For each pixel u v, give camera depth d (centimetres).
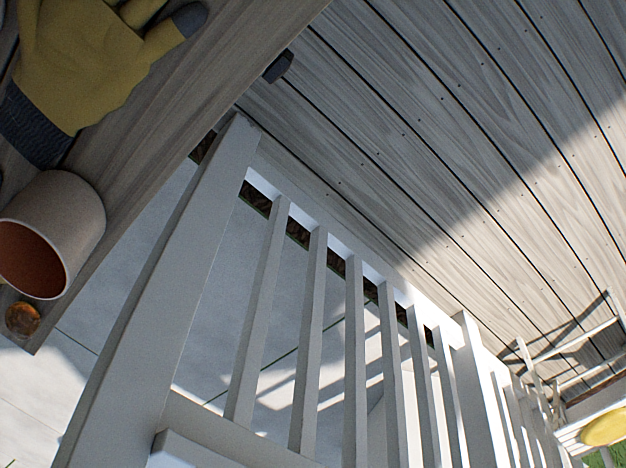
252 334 77.0
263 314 82.3
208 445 56.8
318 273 104.9
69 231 30.4
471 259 144.3
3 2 25.1
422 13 100.4
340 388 188.5
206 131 31.8
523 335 163.9
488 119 115.0
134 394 50.9
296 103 116.4
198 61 28.7
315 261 107.7
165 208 138.6
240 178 99.1
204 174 89.8
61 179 32.4
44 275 34.0
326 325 165.1
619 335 163.1
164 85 29.8
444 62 107.1
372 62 108.7
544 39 101.6
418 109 115.1
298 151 124.7
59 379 206.2
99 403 46.7
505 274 146.2
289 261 148.1
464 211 132.6
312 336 89.0
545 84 107.6
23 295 44.0
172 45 27.0
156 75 29.4
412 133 119.3
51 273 34.5
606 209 128.3
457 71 108.2
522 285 148.7
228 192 92.4
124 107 30.9
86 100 28.9
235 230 142.0
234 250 146.8
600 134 113.9
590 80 105.0
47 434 252.7
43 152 31.8
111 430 45.7
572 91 107.7
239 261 149.4
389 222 136.7
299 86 113.7
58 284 33.3
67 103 28.9
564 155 119.1
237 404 65.2
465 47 104.3
